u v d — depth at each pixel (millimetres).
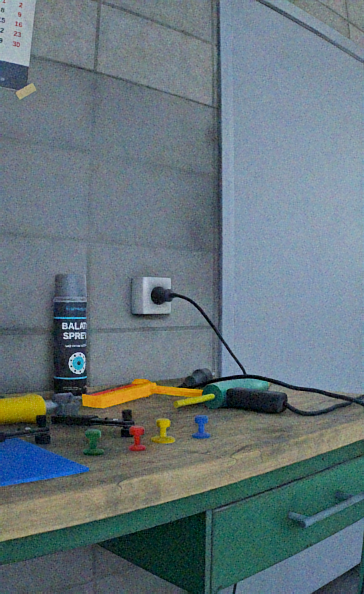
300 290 1798
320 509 858
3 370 1131
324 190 1898
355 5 2121
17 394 1110
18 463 601
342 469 898
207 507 688
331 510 803
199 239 1500
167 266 1426
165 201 1422
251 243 1640
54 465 602
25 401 819
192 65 1486
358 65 2103
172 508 649
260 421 879
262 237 1673
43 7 1173
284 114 1757
